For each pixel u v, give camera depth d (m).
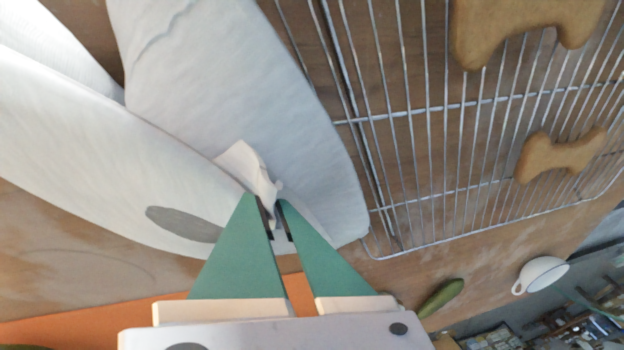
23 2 0.071
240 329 0.051
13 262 0.139
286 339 0.054
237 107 0.092
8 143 0.084
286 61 0.088
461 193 0.233
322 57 0.115
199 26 0.079
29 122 0.078
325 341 0.058
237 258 0.074
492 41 0.113
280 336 0.054
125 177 0.091
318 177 0.129
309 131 0.107
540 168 0.203
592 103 0.200
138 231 0.125
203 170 0.089
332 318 0.062
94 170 0.090
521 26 0.112
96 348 0.221
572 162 0.214
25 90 0.071
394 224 0.234
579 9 0.115
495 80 0.155
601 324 10.045
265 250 0.080
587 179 0.298
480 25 0.106
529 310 4.607
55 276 0.154
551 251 0.473
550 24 0.117
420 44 0.125
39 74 0.069
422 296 0.417
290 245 0.179
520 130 0.196
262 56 0.086
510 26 0.110
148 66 0.084
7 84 0.070
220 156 0.095
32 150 0.086
